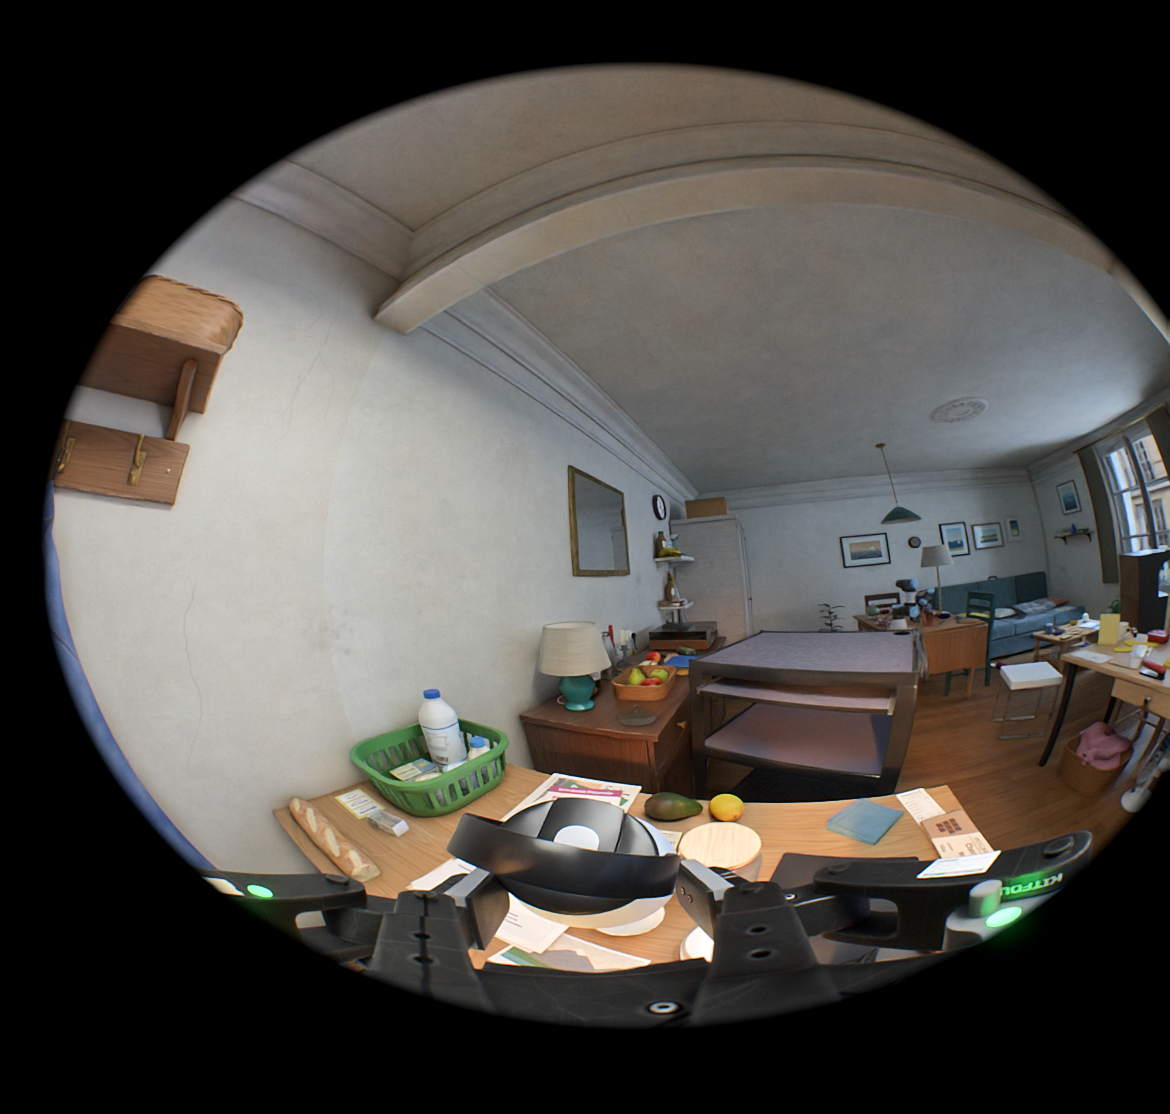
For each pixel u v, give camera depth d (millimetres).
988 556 2878
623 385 1640
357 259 411
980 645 1567
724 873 50
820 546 3715
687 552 2980
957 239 329
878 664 710
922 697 1882
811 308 965
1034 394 1122
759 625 3869
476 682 851
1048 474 2239
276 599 406
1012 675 1064
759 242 638
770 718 1118
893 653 772
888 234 451
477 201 383
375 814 308
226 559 316
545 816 70
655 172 309
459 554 889
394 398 682
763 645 1144
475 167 244
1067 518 2017
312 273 316
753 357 1378
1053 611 1865
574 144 220
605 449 1950
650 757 805
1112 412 779
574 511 1499
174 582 208
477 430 987
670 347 1309
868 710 605
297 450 456
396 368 670
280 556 426
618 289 910
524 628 1103
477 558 953
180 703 149
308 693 413
